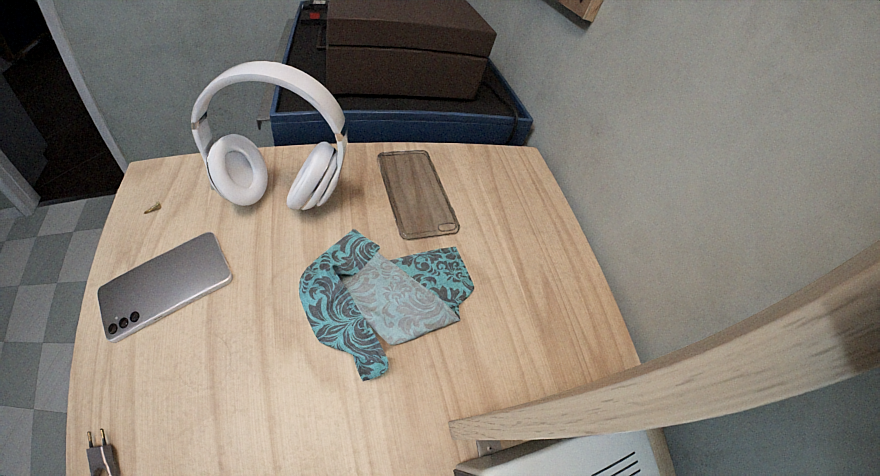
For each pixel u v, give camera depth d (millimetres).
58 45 587
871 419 109
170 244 338
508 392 328
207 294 319
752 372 54
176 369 269
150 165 393
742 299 253
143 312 281
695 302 311
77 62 678
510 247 433
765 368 50
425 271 388
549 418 138
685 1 249
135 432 224
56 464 628
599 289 425
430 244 411
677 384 75
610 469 222
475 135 576
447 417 304
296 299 340
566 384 343
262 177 384
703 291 301
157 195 369
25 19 1652
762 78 198
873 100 106
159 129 1067
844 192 145
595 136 447
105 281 292
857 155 129
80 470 180
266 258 357
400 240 406
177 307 298
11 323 811
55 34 551
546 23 501
